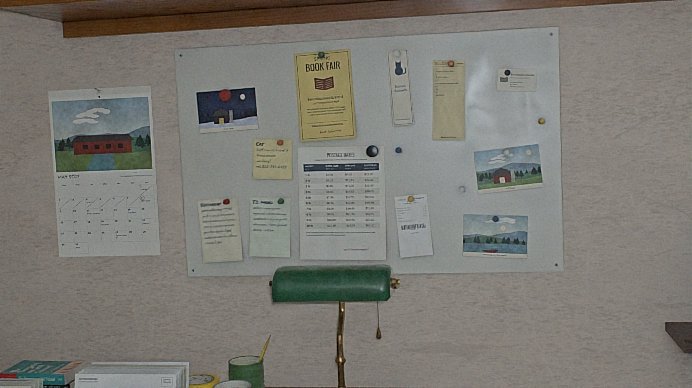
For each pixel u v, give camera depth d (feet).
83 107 7.079
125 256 7.157
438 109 6.589
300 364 6.998
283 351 7.011
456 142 6.592
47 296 7.304
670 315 6.492
